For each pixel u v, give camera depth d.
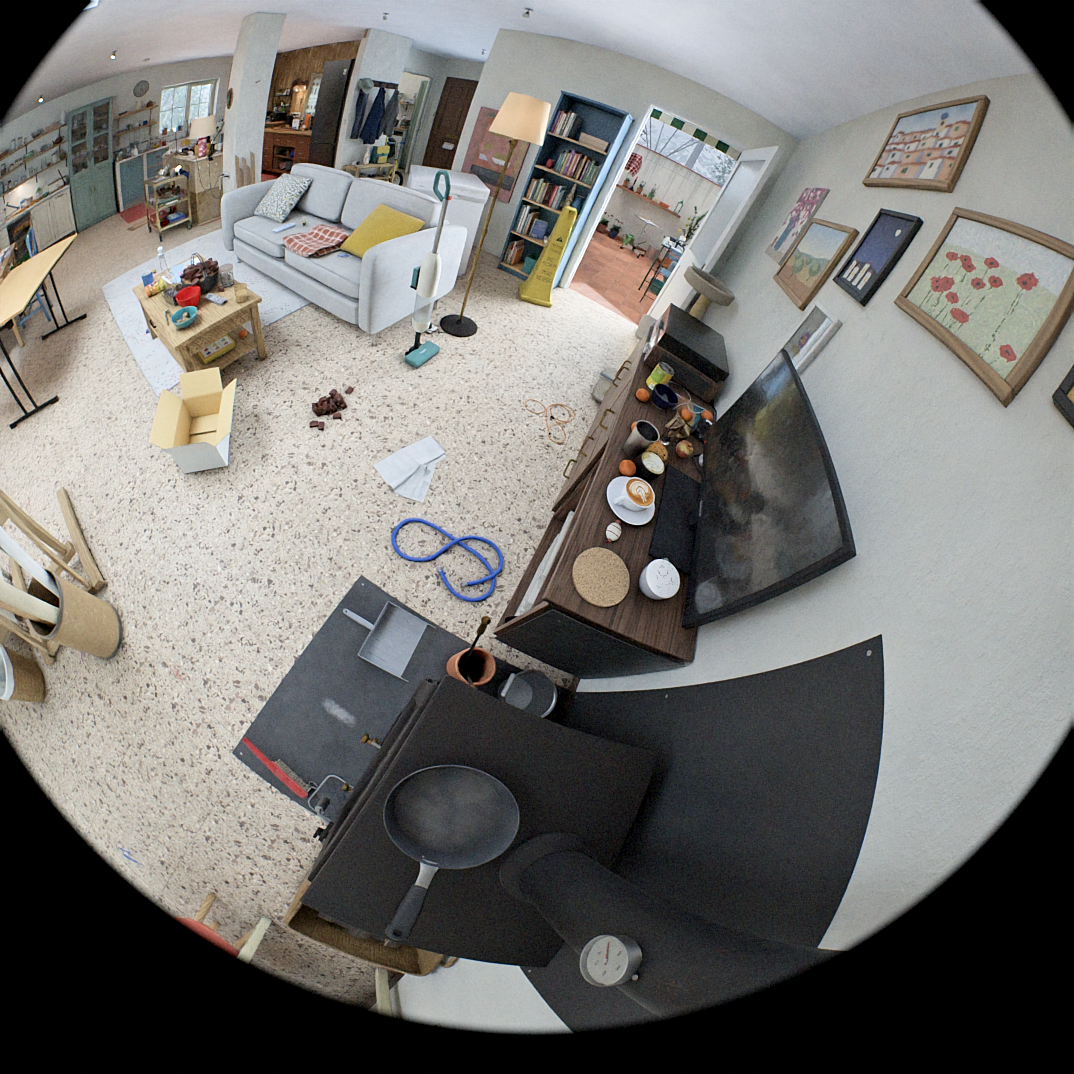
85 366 0.964
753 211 2.288
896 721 0.165
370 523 1.334
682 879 0.184
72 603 0.305
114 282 1.405
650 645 0.674
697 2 0.649
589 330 3.054
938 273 0.369
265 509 1.171
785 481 0.605
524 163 2.796
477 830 0.277
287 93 3.174
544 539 1.397
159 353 1.324
